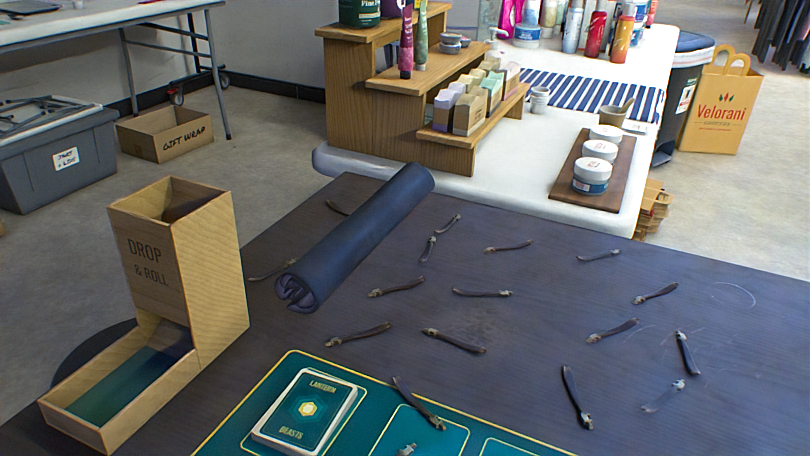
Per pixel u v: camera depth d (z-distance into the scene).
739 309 0.706
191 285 0.538
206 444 0.509
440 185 0.988
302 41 3.433
